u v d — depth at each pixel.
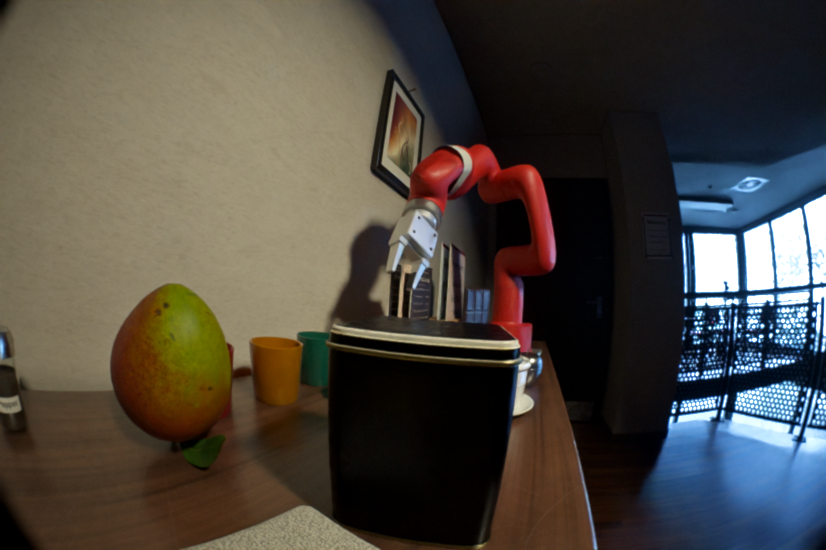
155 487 0.081
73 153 0.118
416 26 0.960
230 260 0.356
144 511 0.056
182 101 0.248
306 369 0.453
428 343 0.127
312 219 0.527
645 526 0.598
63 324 0.114
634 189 1.724
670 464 0.993
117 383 0.096
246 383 0.325
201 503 0.092
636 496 0.834
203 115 0.285
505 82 1.814
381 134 0.723
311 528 0.082
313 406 0.303
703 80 1.124
